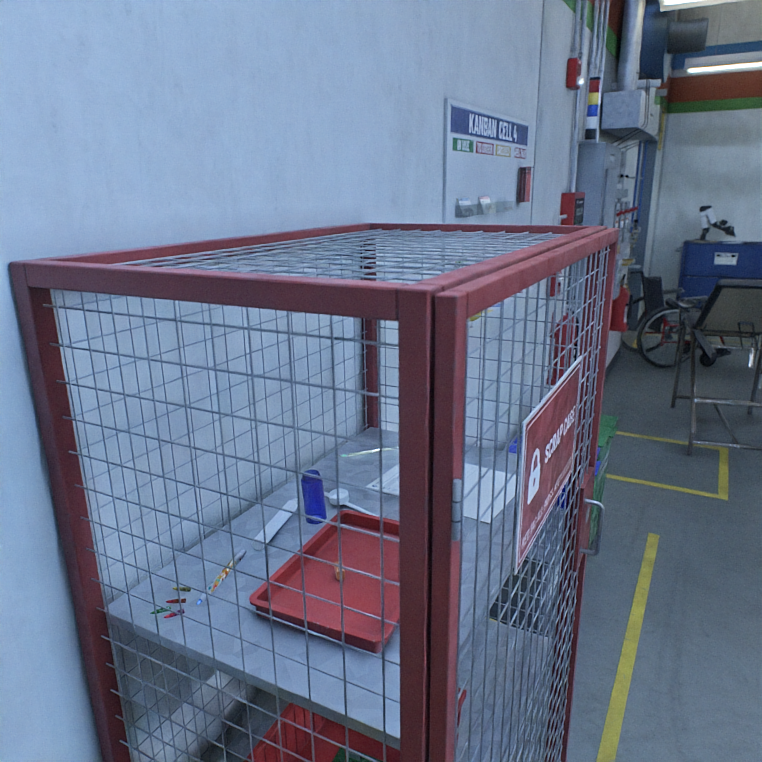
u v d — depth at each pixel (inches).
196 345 42.59
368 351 62.50
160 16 36.53
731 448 165.02
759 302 148.36
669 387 215.01
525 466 31.82
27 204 31.03
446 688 24.75
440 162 74.24
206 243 40.28
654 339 281.44
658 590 107.88
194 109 39.72
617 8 157.11
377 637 32.75
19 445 32.30
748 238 295.86
